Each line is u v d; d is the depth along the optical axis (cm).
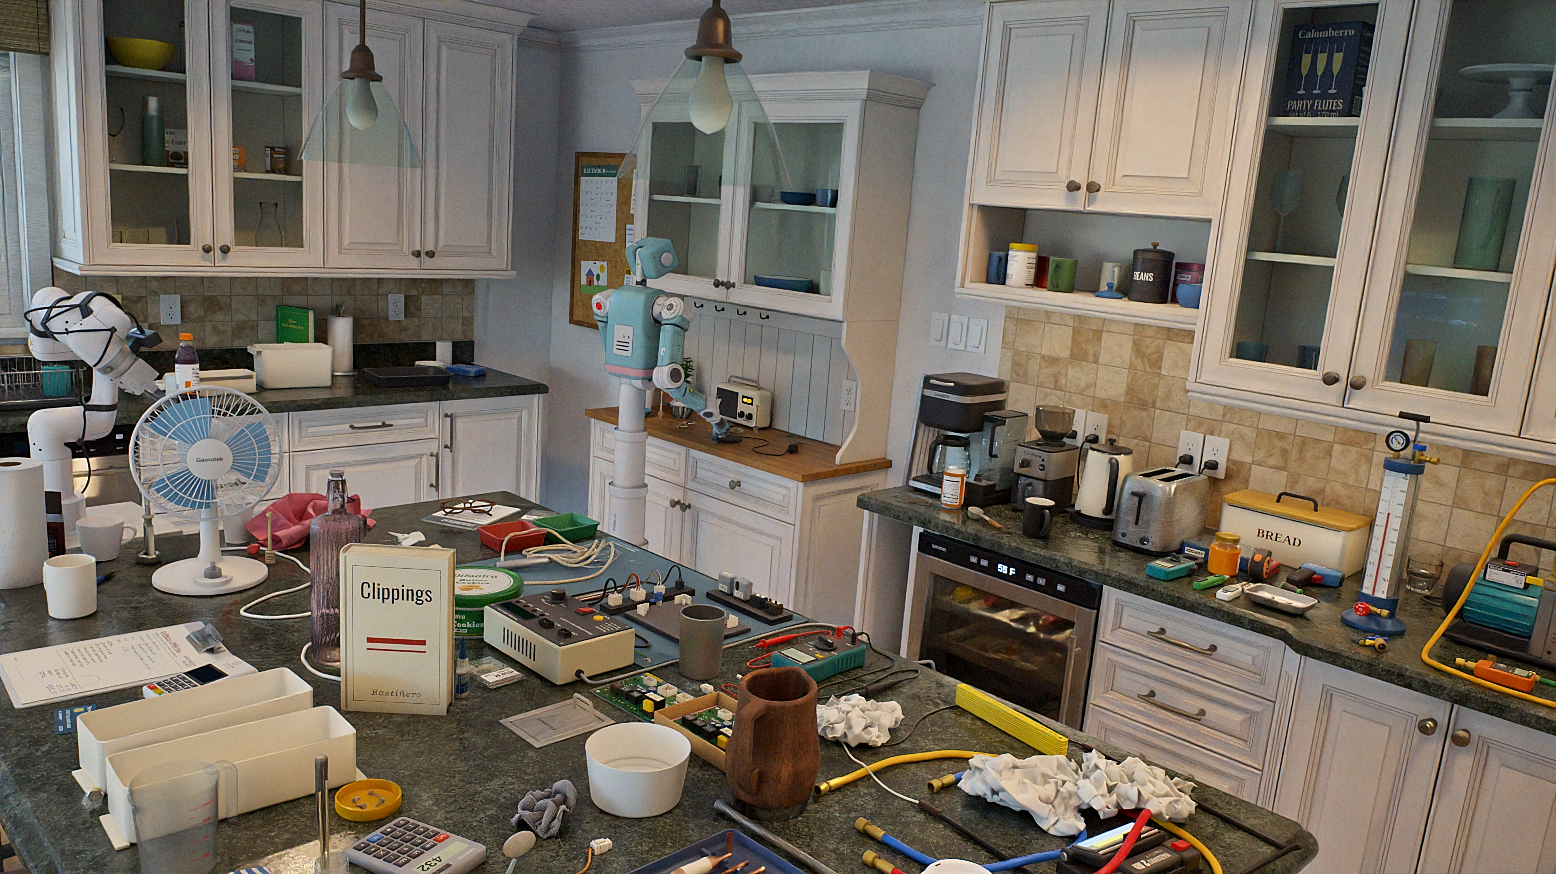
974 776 159.0
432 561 170.3
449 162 462.8
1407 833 231.8
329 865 95.6
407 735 168.5
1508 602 234.7
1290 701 246.9
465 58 458.5
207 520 219.3
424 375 453.4
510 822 147.5
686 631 194.4
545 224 540.6
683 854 140.7
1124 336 338.6
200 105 393.4
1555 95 228.7
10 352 396.5
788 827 151.5
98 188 376.5
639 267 383.0
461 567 220.6
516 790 155.5
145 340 232.8
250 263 416.0
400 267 456.9
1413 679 225.2
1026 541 297.4
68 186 382.4
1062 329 353.3
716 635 194.6
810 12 408.4
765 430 443.7
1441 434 250.2
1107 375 343.8
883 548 340.7
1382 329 256.4
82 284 408.1
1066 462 323.8
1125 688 280.6
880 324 393.3
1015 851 149.7
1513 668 222.4
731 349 461.5
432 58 448.9
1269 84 269.3
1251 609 255.9
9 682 174.0
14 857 279.3
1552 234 231.6
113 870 130.7
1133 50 298.5
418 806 149.5
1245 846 155.0
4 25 370.7
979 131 334.0
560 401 555.0
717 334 466.7
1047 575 293.3
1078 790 155.3
